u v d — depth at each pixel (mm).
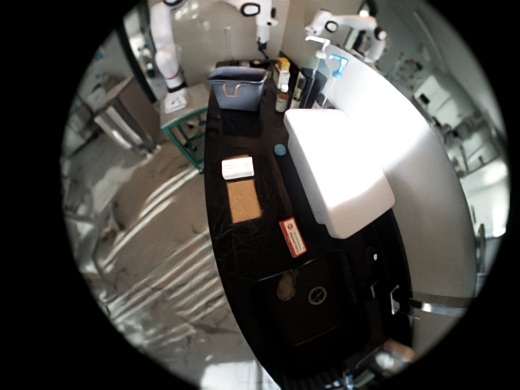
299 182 367
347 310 314
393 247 274
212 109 431
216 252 250
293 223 303
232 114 435
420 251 200
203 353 383
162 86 1712
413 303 123
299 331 289
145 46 329
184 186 1084
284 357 180
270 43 687
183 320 531
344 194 226
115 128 537
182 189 1067
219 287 789
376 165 282
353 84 325
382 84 236
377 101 271
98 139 889
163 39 241
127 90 511
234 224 286
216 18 479
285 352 211
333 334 267
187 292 687
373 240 330
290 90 579
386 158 295
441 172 154
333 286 391
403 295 159
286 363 156
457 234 109
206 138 371
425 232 194
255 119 442
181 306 600
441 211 156
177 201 1008
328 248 302
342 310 342
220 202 301
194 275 778
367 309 229
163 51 270
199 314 617
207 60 843
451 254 113
